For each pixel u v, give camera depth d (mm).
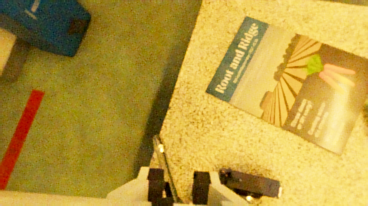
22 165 1441
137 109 1384
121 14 1580
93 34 1584
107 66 1498
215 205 133
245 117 519
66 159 1393
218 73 551
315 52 520
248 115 519
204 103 545
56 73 1563
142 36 1503
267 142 497
